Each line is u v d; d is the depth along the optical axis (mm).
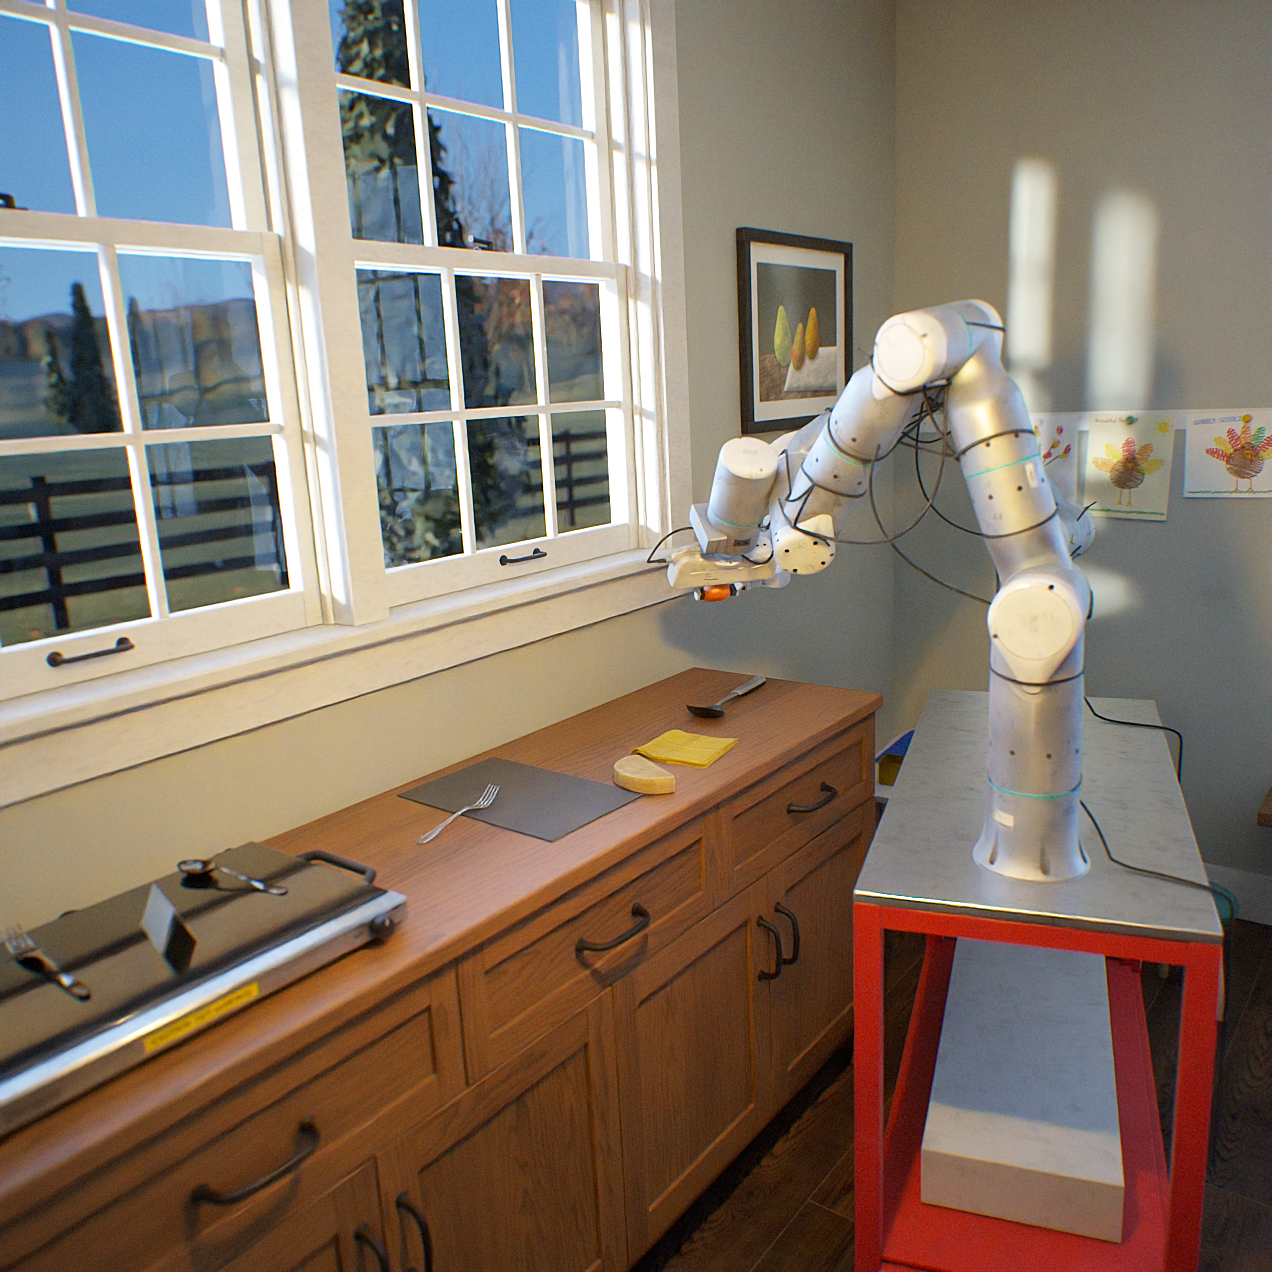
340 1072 1266
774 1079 2110
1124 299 2905
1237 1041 2493
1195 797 3055
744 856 1951
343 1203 1279
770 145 2665
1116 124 2832
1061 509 2138
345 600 1801
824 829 2175
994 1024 2050
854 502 1704
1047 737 1489
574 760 1983
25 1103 1023
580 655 2284
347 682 1793
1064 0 2846
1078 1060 1933
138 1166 1067
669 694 2371
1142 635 3052
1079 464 3060
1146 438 2936
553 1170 1602
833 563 3140
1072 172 2918
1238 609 2892
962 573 3330
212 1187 1145
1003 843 1548
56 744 1430
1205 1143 1431
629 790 1816
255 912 1344
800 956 2164
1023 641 1460
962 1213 1732
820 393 2957
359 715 1840
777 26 2638
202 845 1631
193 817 1615
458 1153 1438
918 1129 1928
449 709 2003
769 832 2015
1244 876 3006
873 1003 1550
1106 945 1419
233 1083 1128
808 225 2844
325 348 1703
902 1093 2026
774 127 2671
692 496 2549
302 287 1704
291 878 1434
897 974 2838
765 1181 2132
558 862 1562
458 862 1578
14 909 1425
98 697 1443
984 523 1549
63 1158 996
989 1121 1788
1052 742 1490
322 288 1687
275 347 1711
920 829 1716
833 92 2878
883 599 3430
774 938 2054
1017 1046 1981
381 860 1597
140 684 1496
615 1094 1694
